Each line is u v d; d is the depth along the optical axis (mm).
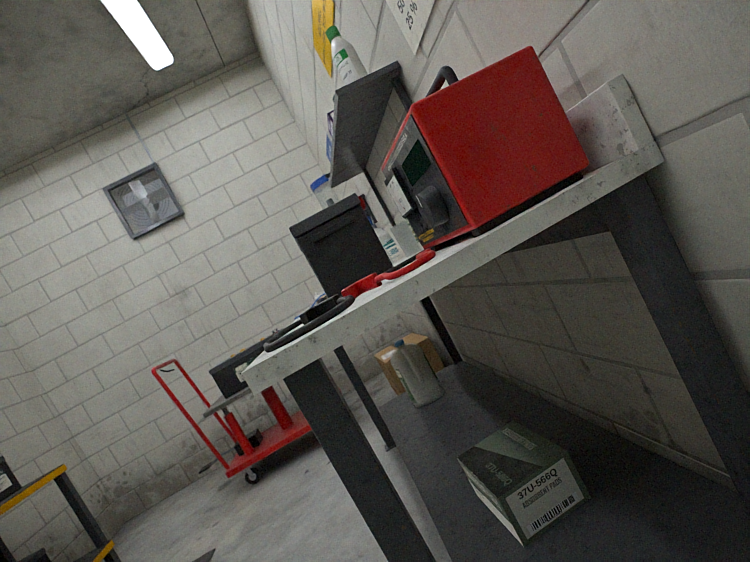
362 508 539
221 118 3550
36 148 3289
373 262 1011
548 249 972
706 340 606
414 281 530
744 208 516
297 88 2768
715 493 771
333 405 533
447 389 1957
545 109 595
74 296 3405
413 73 1141
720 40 449
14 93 2693
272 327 3627
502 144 587
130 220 3536
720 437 643
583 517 873
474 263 541
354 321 520
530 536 883
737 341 622
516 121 589
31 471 2882
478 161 582
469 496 1132
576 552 804
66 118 3149
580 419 1199
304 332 557
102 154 3423
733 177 509
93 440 3436
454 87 576
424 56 1041
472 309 1732
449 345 2227
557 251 942
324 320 564
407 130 618
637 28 523
